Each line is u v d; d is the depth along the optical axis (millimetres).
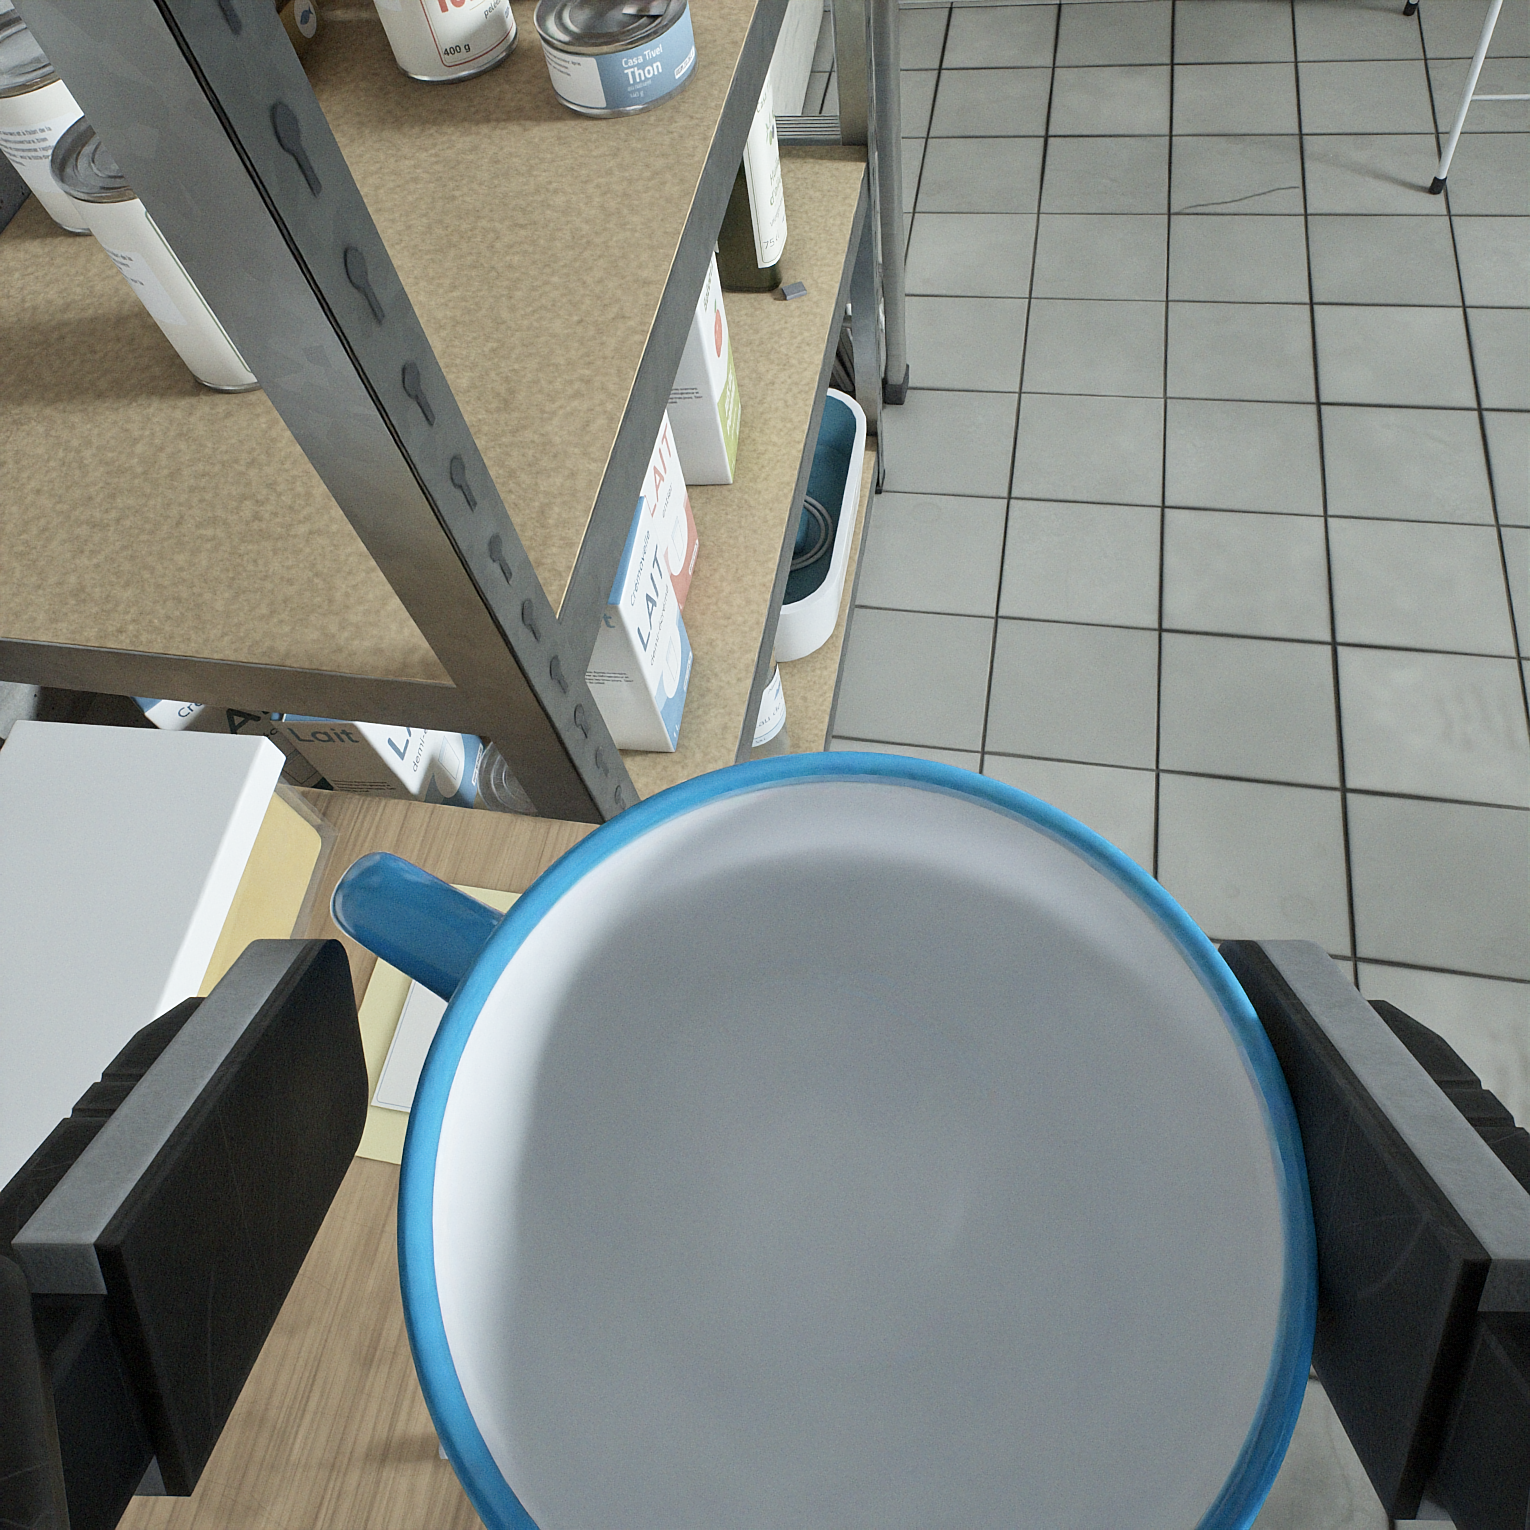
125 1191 71
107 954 320
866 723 1408
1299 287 1677
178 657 483
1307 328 1635
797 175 1166
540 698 444
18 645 504
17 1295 63
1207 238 1754
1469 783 1266
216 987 92
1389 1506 72
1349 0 2004
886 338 1544
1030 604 1463
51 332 608
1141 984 98
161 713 698
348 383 304
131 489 538
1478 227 1689
